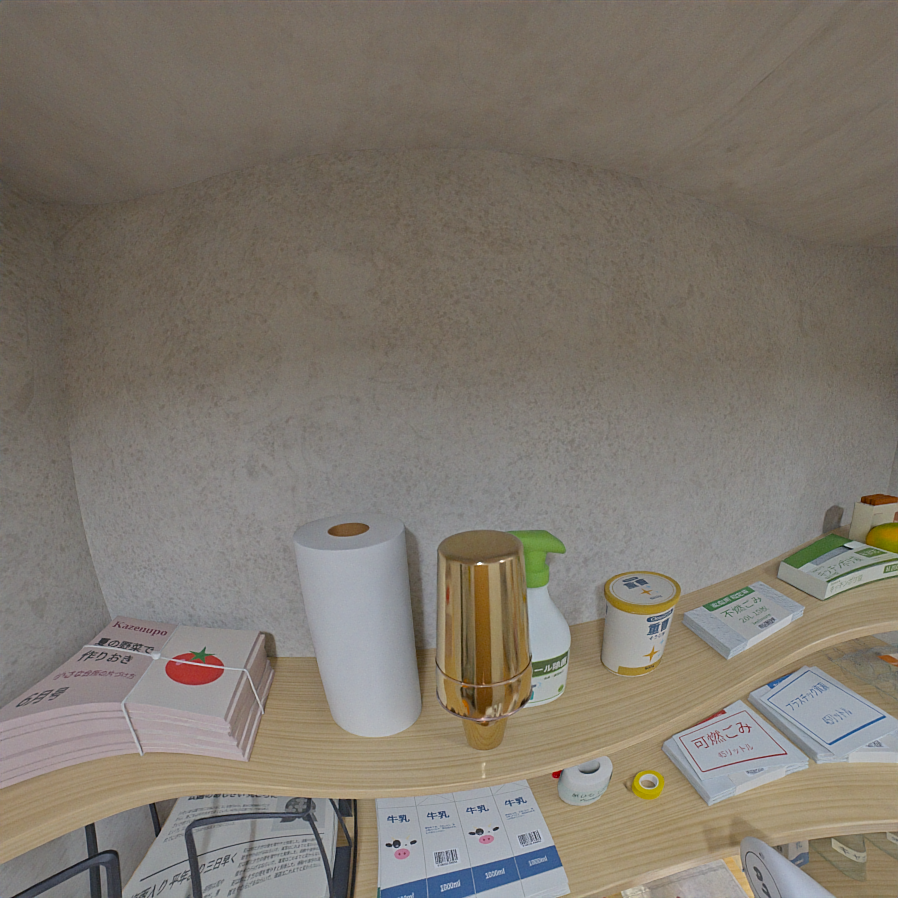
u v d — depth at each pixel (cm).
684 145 37.6
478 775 33.0
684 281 55.4
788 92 29.4
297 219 46.3
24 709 28.8
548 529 57.3
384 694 38.7
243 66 24.8
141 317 44.3
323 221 46.9
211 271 45.4
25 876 35.7
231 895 37.0
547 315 53.0
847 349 65.3
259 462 50.1
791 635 42.5
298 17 21.8
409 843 47.3
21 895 27.0
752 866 40.4
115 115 28.2
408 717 40.9
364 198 47.2
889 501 59.3
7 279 34.7
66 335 41.9
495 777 32.5
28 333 36.4
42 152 32.1
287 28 22.4
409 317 50.4
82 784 28.1
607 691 43.9
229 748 31.7
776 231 57.6
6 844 25.9
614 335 54.8
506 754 35.8
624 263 53.6
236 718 34.3
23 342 35.8
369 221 47.8
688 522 61.4
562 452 56.0
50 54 24.7
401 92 32.3
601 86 29.2
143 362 45.4
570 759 33.6
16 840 26.0
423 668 52.5
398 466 52.9
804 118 32.2
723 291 56.9
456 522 55.1
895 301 65.7
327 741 37.8
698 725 63.4
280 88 27.9
